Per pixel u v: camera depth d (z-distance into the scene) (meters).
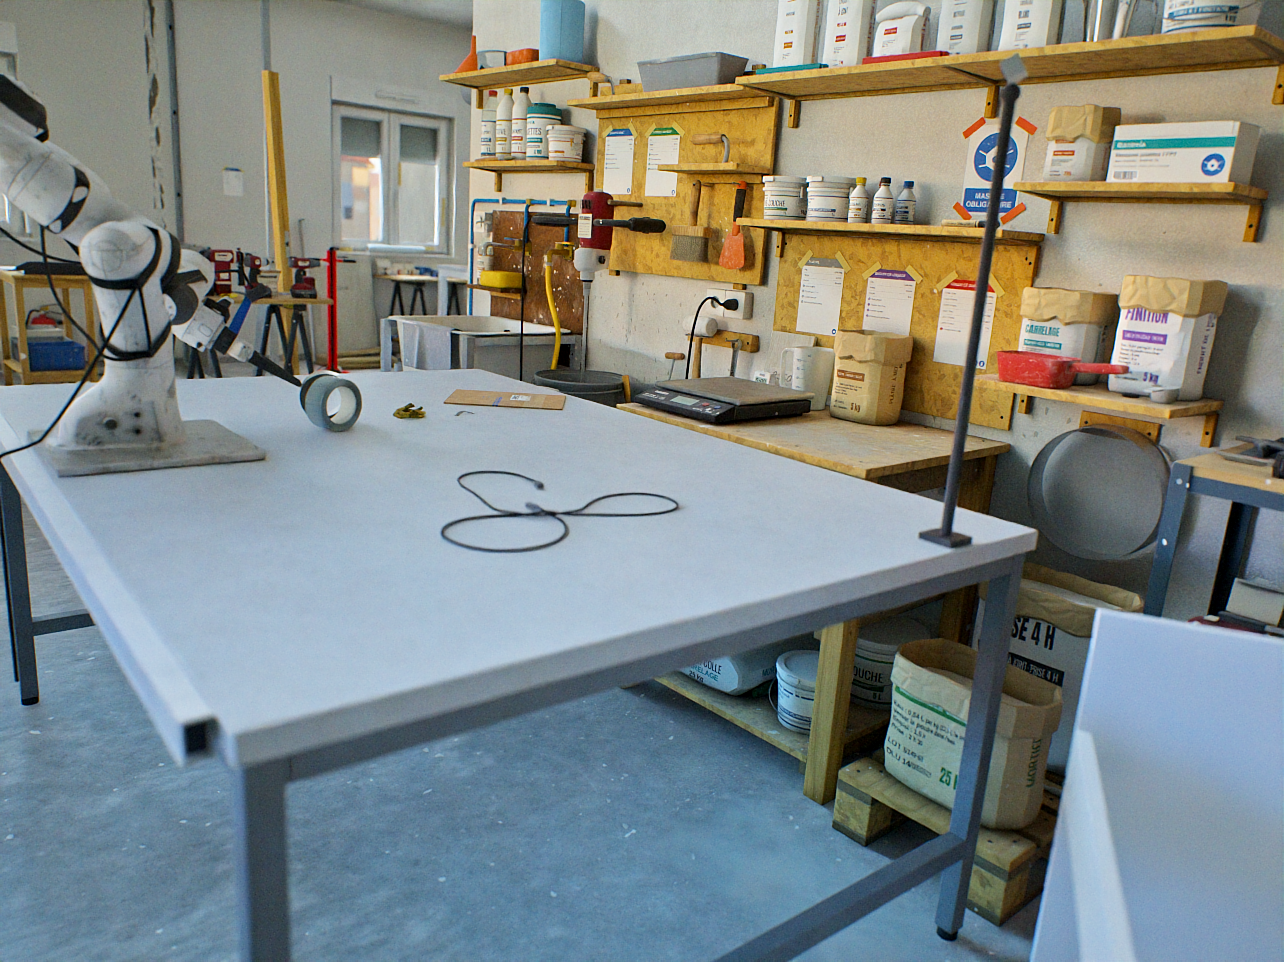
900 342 2.452
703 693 2.515
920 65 2.185
